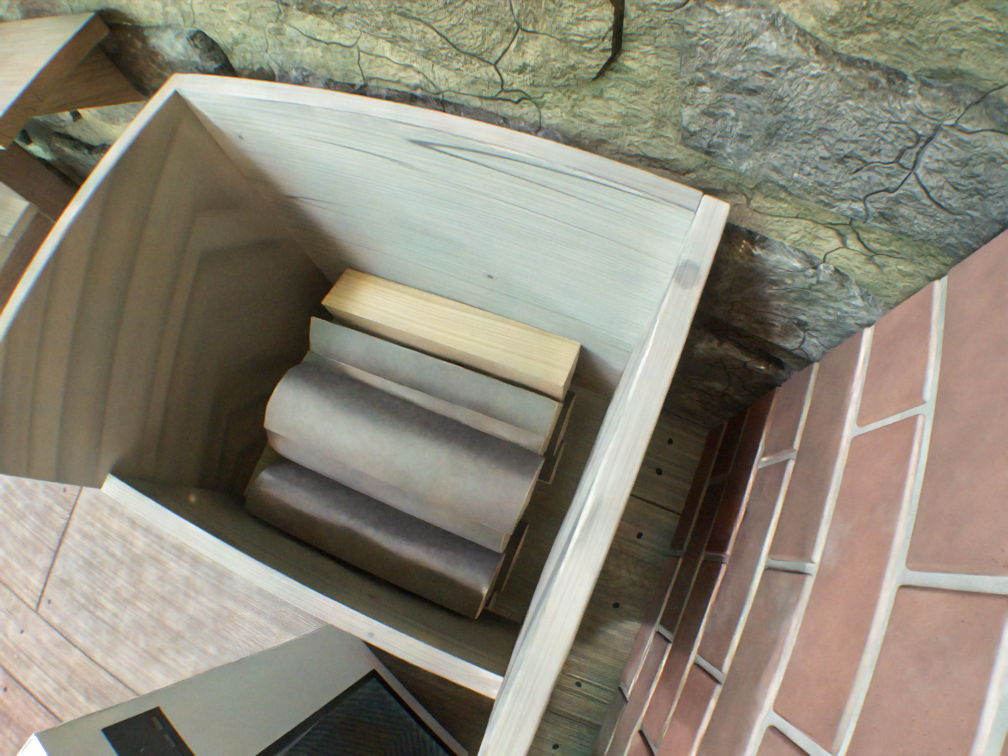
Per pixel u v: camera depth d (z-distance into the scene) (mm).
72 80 281
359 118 284
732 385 554
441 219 381
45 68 234
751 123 227
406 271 509
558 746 605
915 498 217
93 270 301
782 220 299
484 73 257
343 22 242
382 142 304
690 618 462
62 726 194
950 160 191
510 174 296
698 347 504
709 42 195
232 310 479
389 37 247
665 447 692
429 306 530
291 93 287
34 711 575
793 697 243
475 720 610
